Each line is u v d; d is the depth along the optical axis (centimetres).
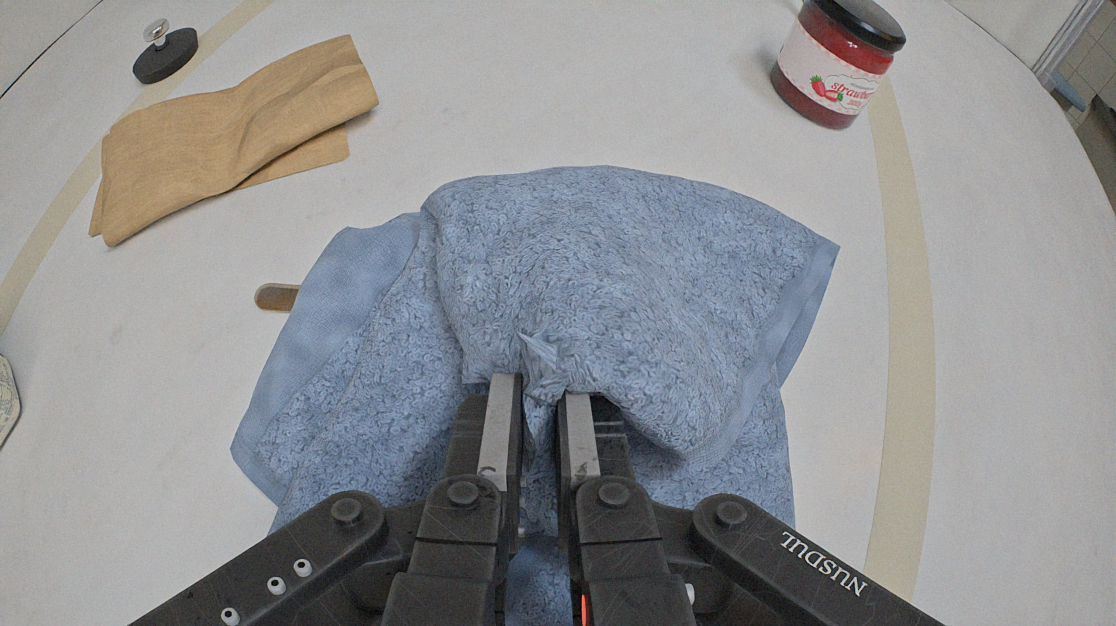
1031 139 37.1
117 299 16.8
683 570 7.2
